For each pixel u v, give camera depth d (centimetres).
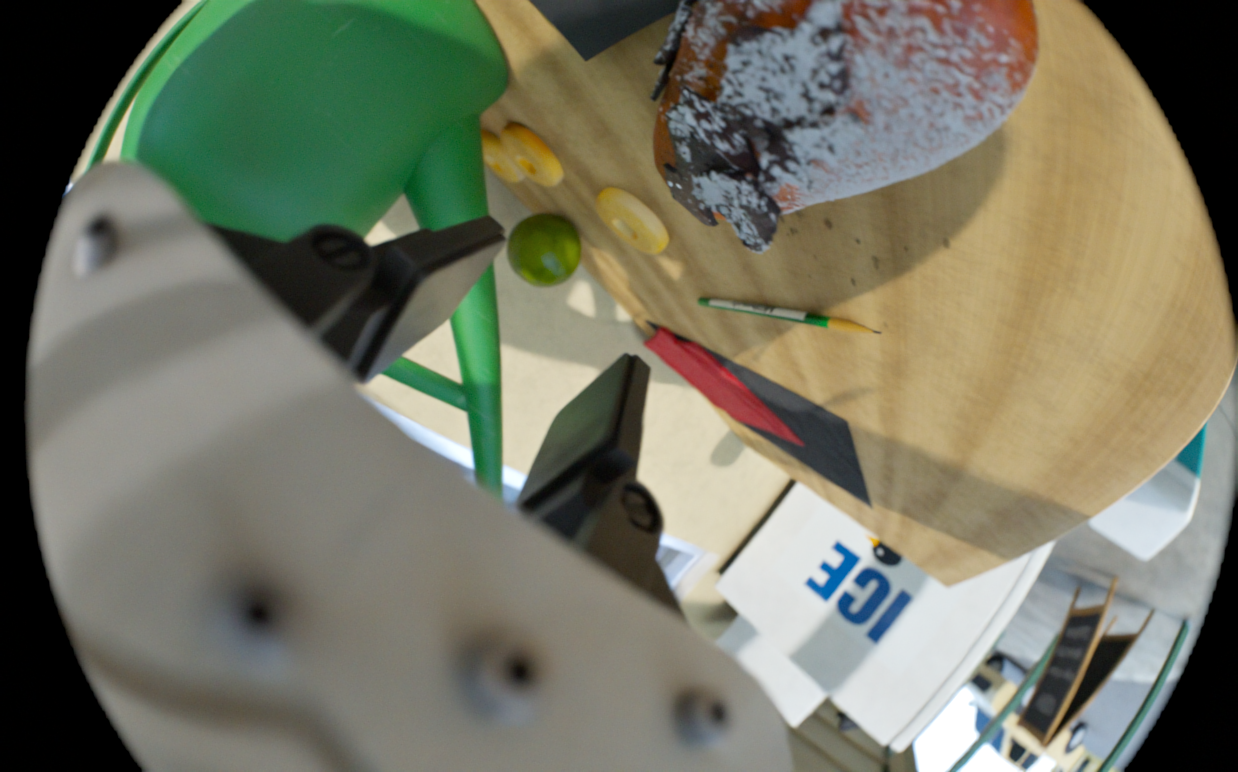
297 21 8.6
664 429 80.3
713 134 7.1
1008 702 222.4
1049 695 115.3
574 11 11.1
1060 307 8.4
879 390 23.2
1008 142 6.1
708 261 25.4
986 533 26.9
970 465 21.1
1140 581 84.0
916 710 77.0
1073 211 5.9
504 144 25.9
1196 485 26.6
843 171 6.5
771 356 32.6
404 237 6.9
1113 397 8.2
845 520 112.0
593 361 62.5
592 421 8.1
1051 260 7.6
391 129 14.9
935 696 76.2
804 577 111.4
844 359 23.5
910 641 86.8
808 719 473.8
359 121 13.4
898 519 46.7
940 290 12.6
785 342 28.0
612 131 18.6
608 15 10.5
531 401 59.2
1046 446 13.4
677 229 24.3
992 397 14.7
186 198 9.8
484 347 24.4
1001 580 79.1
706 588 135.9
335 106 12.2
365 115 13.5
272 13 7.5
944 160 5.5
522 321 52.5
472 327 23.5
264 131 10.6
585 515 6.6
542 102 19.7
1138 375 6.7
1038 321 9.6
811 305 21.0
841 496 63.0
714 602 148.9
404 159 17.0
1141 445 7.7
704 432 88.9
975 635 77.2
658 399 75.2
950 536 35.3
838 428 35.2
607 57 13.3
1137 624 94.8
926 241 11.3
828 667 95.7
